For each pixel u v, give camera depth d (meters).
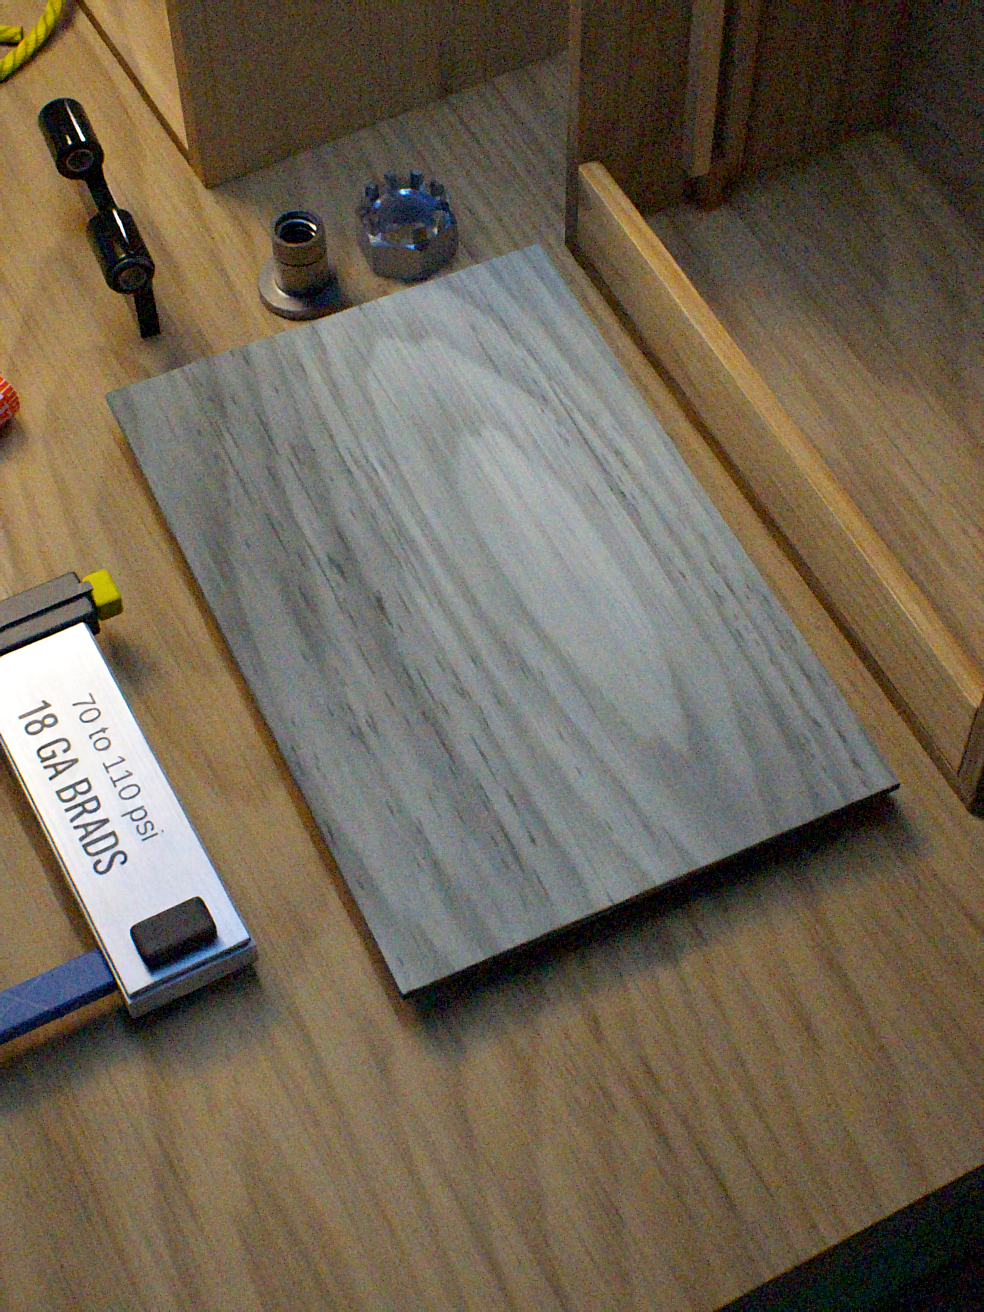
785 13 1.127
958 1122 0.920
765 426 1.047
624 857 0.962
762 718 1.001
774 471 1.057
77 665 1.006
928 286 1.163
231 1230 0.898
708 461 1.115
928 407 1.118
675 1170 0.910
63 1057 0.940
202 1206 0.903
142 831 0.963
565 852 0.964
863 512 1.081
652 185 1.178
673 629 1.028
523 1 1.240
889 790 0.983
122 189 1.225
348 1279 0.886
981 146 1.155
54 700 0.996
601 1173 0.909
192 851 0.958
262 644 1.026
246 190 1.224
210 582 1.046
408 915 0.947
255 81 1.186
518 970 0.961
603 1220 0.899
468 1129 0.921
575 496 1.072
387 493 1.074
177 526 1.064
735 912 0.975
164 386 1.113
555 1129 0.920
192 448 1.091
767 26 1.128
